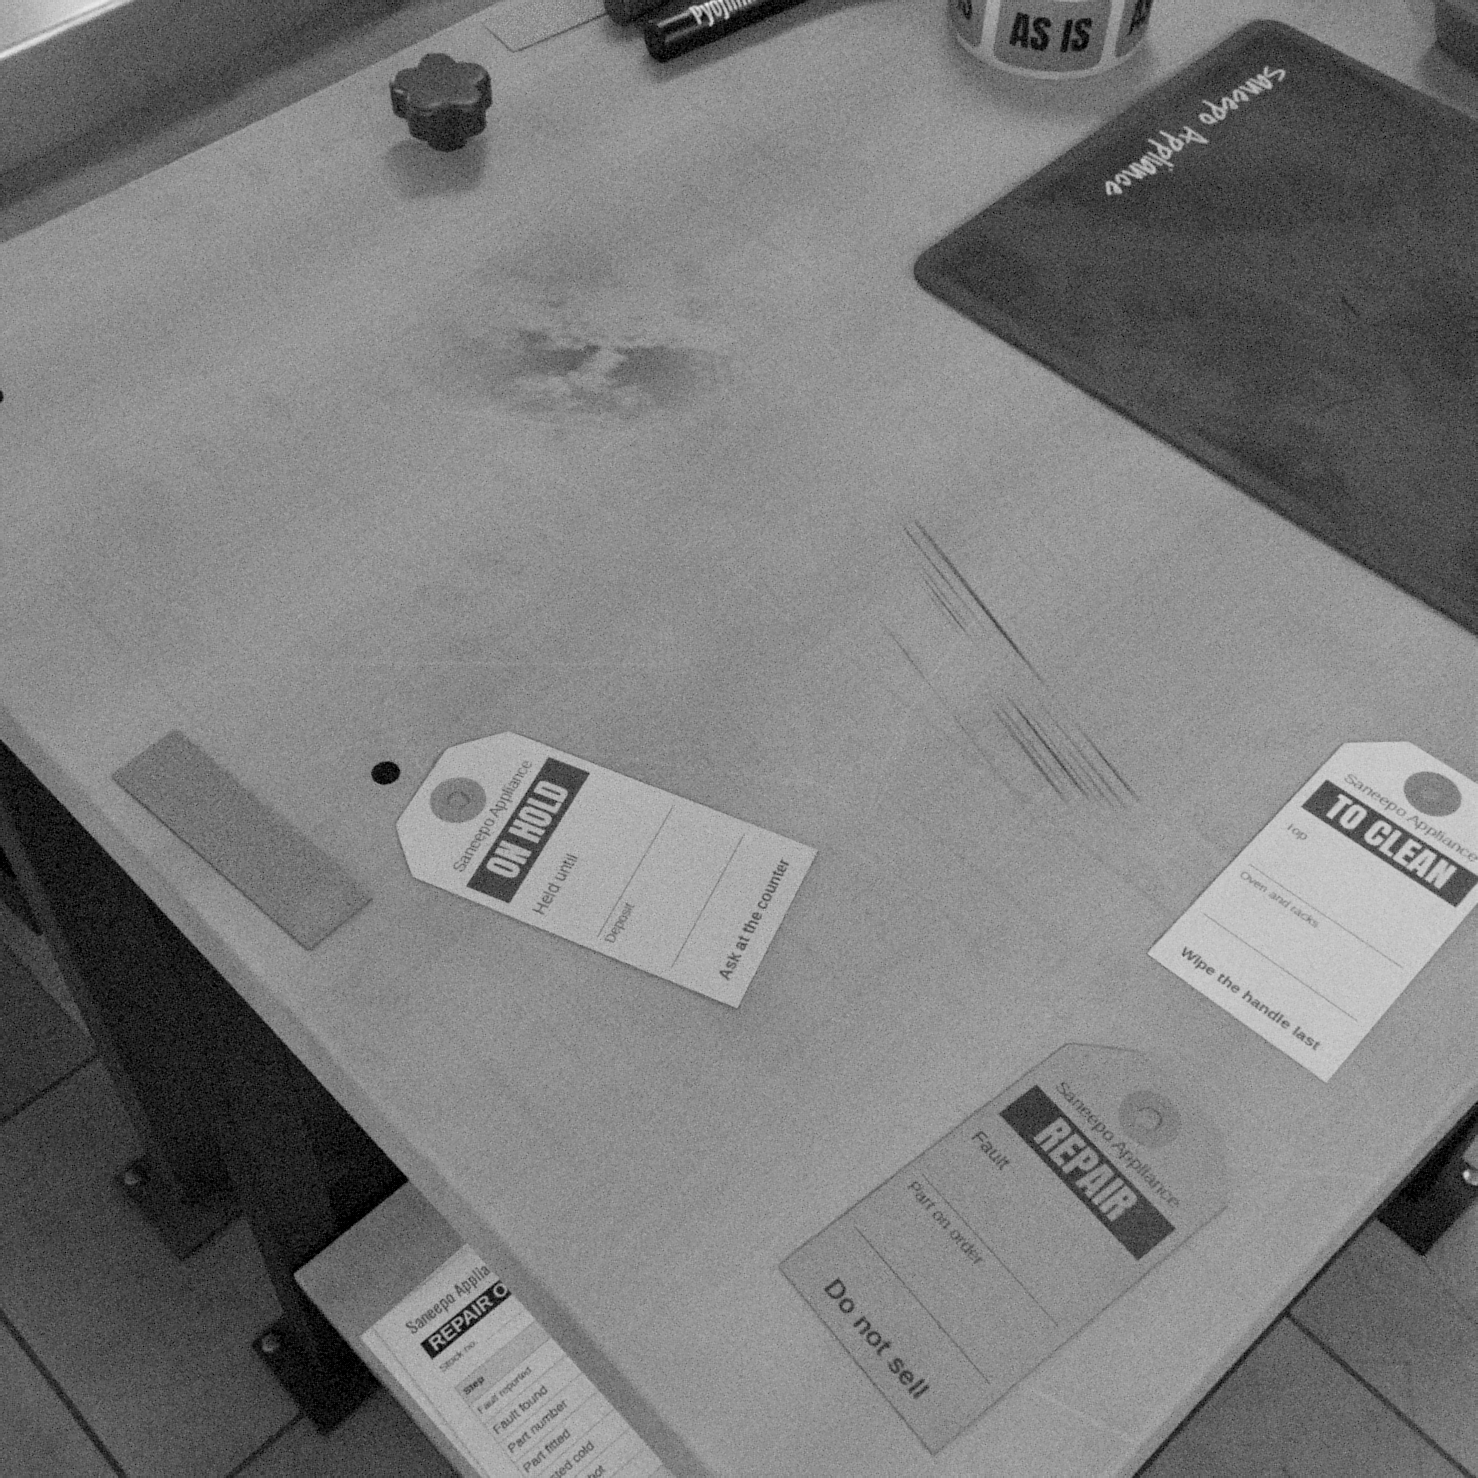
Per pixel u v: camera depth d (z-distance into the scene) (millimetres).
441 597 668
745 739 636
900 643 662
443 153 807
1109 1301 529
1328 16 877
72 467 697
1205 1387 539
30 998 1593
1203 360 743
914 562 684
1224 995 585
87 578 668
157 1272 1464
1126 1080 567
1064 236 783
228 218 778
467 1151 549
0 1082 1550
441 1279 1255
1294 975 590
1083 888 606
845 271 772
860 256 778
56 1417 1402
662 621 664
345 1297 1249
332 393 724
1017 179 808
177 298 750
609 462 708
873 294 765
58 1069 1557
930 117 830
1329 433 722
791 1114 558
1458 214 795
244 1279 1462
